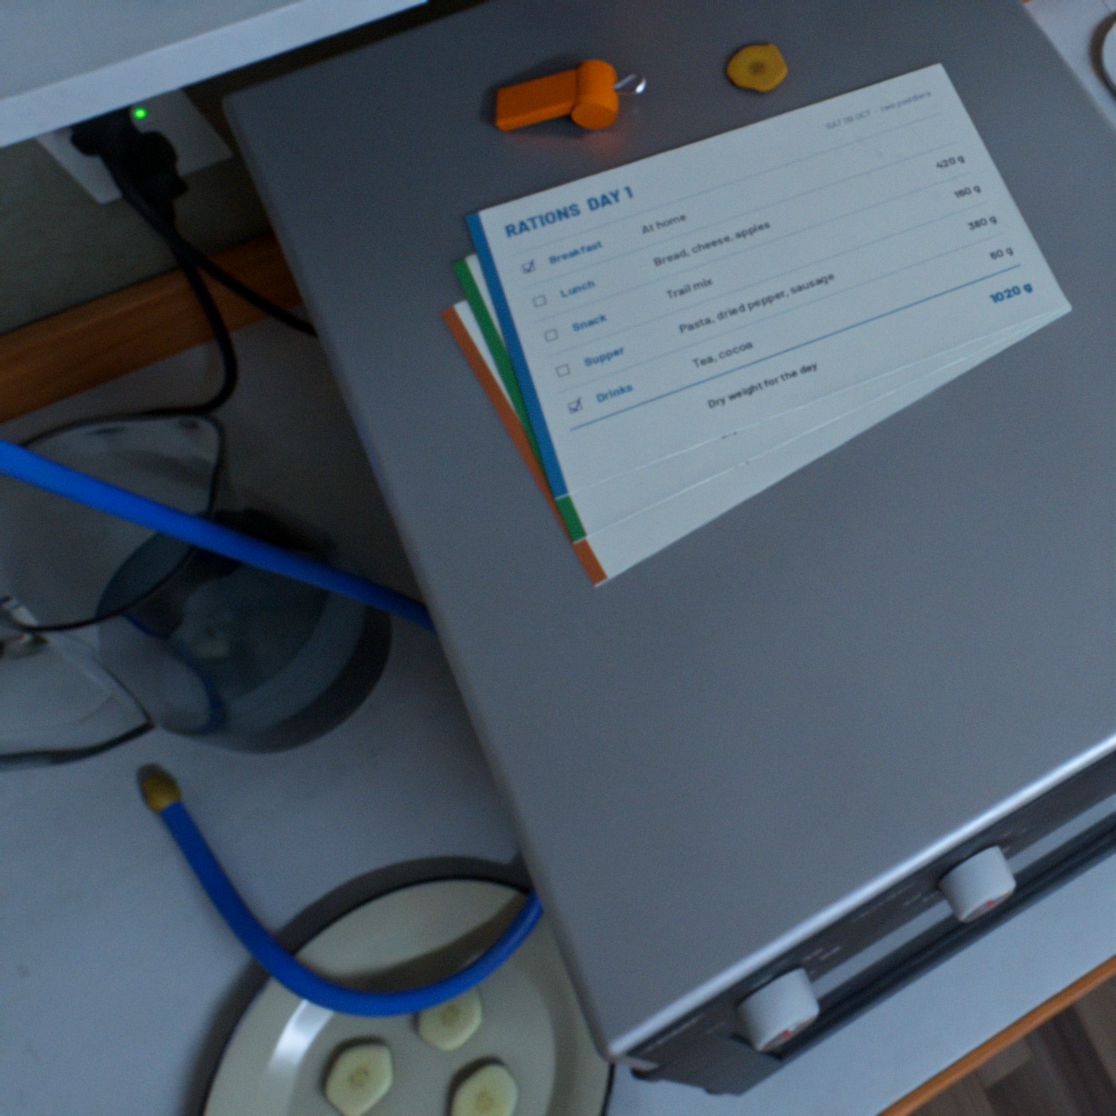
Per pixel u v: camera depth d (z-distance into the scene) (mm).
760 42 669
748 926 483
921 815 501
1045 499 561
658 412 571
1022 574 545
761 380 580
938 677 525
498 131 639
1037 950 772
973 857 518
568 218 615
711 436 567
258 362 929
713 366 582
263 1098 724
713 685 521
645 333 589
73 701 823
